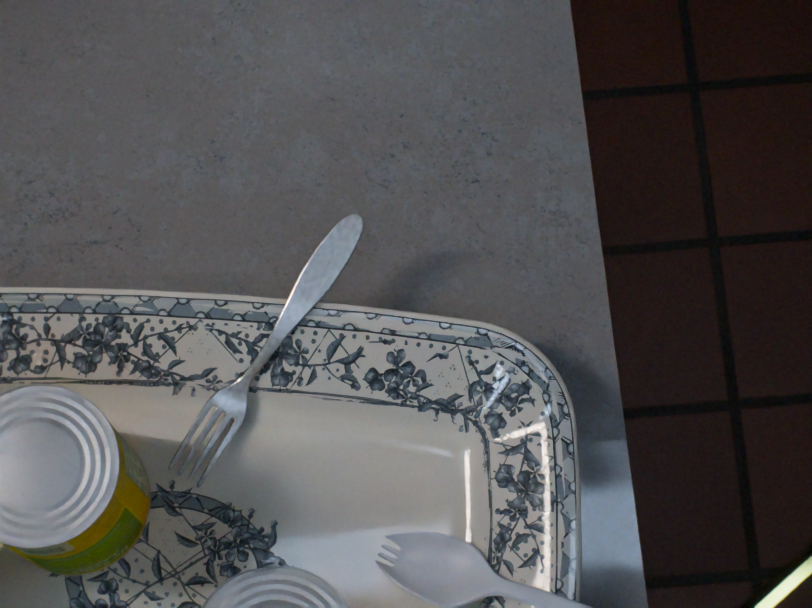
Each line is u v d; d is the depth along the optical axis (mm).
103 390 986
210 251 1018
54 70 1045
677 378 1739
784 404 1732
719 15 1828
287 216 1023
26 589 966
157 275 1015
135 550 971
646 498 1712
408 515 974
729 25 1826
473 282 1013
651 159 1792
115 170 1030
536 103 1038
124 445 917
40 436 884
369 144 1033
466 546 960
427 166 1029
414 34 1049
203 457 971
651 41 1822
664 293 1759
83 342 977
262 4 1054
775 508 1709
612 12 1830
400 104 1038
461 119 1036
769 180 1786
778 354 1744
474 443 979
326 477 980
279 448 984
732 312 1754
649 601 1689
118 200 1026
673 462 1720
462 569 959
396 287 1013
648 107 1805
